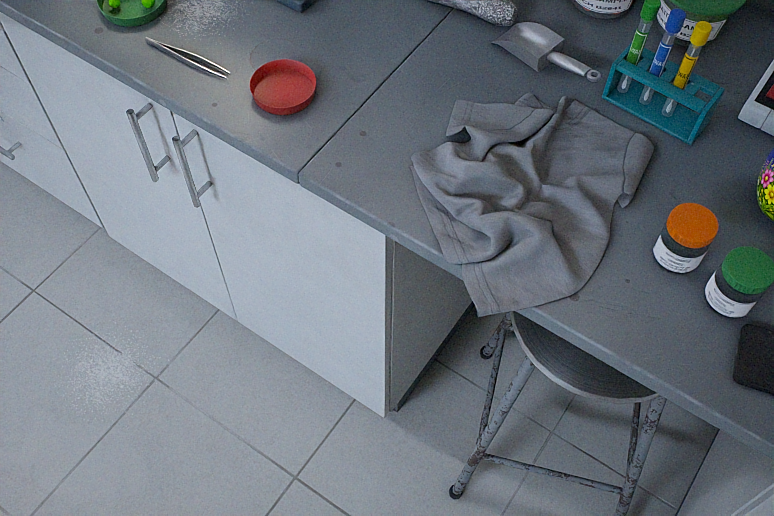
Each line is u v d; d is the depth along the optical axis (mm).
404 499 1740
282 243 1375
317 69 1160
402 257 1251
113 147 1517
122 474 1766
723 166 1072
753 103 1087
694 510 1473
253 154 1098
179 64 1164
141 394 1864
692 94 1050
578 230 1010
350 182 1055
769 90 1084
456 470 1773
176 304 1985
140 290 2004
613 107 1125
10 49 1468
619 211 1033
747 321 952
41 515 1720
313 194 1181
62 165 1777
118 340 1933
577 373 1243
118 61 1167
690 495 1606
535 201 1037
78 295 1996
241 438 1811
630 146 1077
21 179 2181
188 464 1778
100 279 2020
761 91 1089
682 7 1125
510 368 1900
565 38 1195
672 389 909
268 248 1427
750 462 1249
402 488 1752
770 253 1001
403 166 1070
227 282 1690
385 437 1812
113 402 1852
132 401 1853
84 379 1881
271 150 1083
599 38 1195
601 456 1791
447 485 1756
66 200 1954
